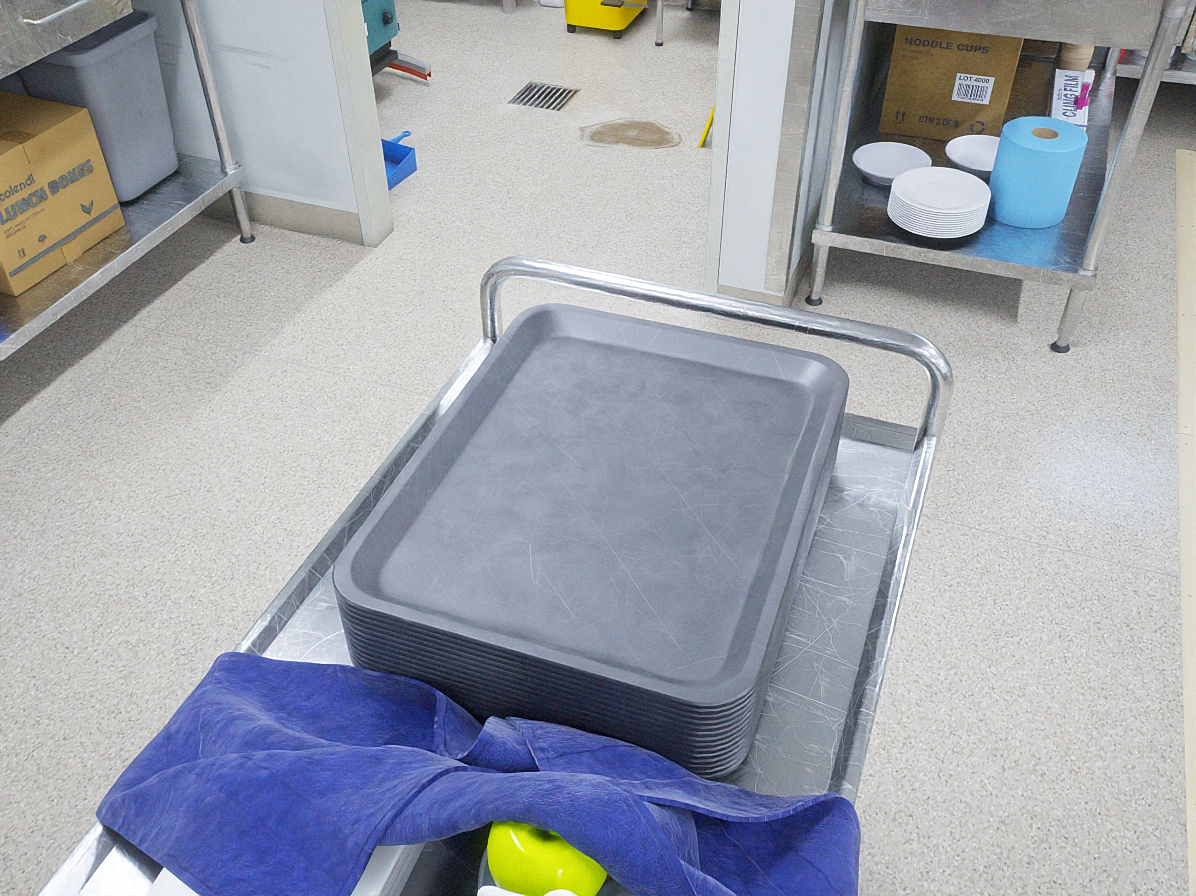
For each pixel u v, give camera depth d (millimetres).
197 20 2743
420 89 3929
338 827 775
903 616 2078
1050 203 2674
